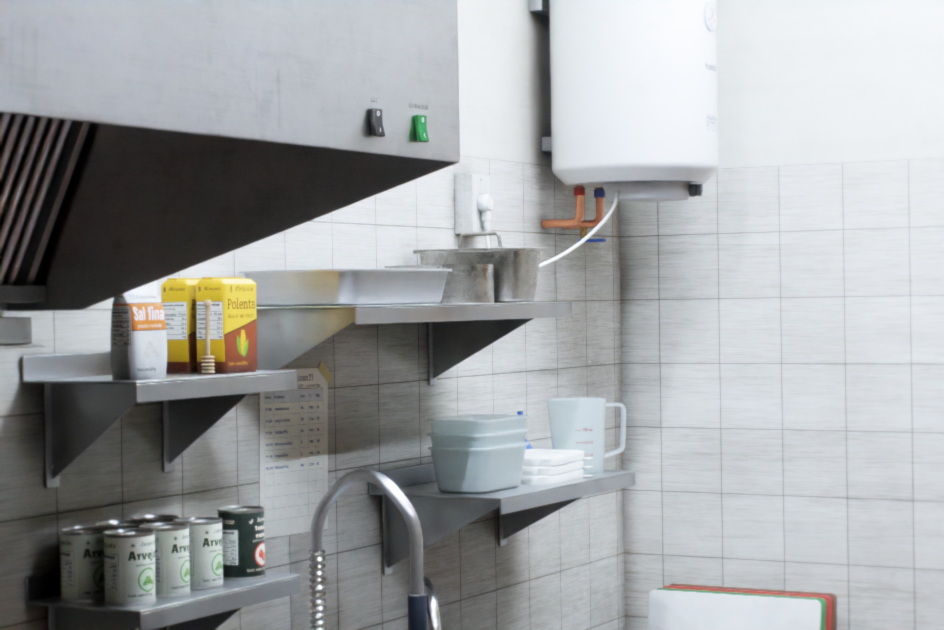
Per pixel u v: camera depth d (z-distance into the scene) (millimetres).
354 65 2189
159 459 3070
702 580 4498
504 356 4082
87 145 2683
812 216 4357
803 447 4374
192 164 2595
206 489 3176
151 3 1872
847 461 4324
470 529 3946
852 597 4322
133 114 1847
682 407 4517
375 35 2229
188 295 2949
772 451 4410
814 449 4361
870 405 4297
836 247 4330
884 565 4286
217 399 3035
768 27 4402
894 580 4275
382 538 3650
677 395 4523
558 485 3686
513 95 4130
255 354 2989
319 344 3471
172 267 2613
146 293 2778
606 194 4167
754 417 4430
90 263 2683
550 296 4272
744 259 4437
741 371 4444
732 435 4457
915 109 4239
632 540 4584
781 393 4398
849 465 4322
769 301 4409
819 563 4359
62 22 1760
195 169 2593
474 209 3889
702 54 4066
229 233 2566
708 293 4482
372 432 3623
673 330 4526
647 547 4565
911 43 4241
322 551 3328
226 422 3225
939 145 4214
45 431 2833
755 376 4428
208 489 3180
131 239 2647
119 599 2738
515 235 4131
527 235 4179
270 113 2044
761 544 4426
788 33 4379
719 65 4461
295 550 3398
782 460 4399
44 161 2623
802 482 4376
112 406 2786
